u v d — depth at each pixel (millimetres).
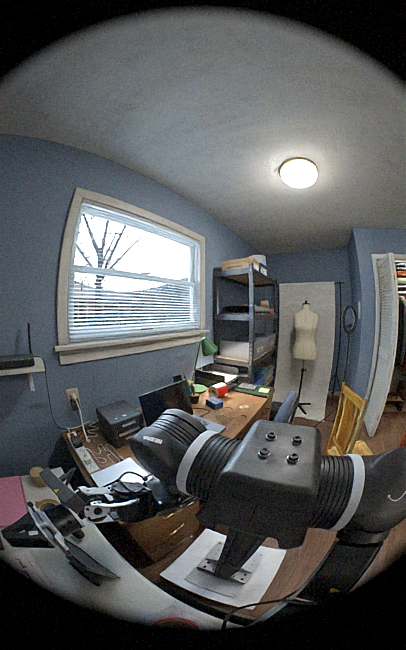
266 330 3129
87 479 411
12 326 535
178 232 1398
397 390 1518
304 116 430
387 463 71
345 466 103
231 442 189
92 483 400
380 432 1094
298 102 348
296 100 339
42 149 446
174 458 175
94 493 175
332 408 1962
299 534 70
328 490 88
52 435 627
